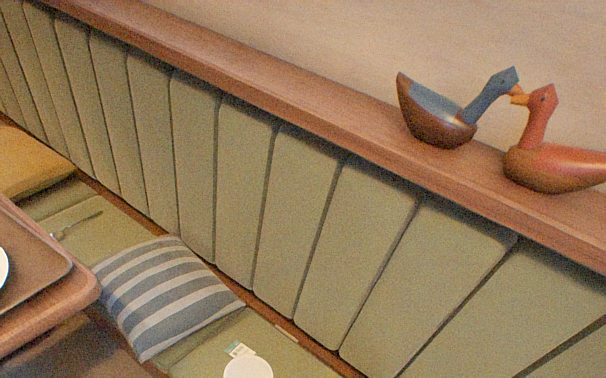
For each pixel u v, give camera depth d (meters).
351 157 0.510
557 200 0.392
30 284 0.510
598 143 0.387
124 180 0.951
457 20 0.400
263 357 0.803
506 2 0.366
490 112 0.434
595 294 0.401
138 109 0.739
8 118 1.323
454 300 0.517
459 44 0.412
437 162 0.420
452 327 0.544
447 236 0.471
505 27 0.378
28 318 0.481
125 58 0.693
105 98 0.790
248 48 0.582
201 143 0.673
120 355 1.297
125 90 0.739
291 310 0.799
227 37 0.604
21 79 1.010
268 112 0.526
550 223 0.372
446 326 0.553
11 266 0.526
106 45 0.701
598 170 0.353
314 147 0.531
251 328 0.846
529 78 0.391
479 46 0.402
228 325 0.854
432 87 0.457
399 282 0.558
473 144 0.451
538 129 0.362
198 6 0.611
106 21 0.631
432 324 0.565
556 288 0.422
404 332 0.609
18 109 1.149
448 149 0.439
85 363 1.269
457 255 0.475
